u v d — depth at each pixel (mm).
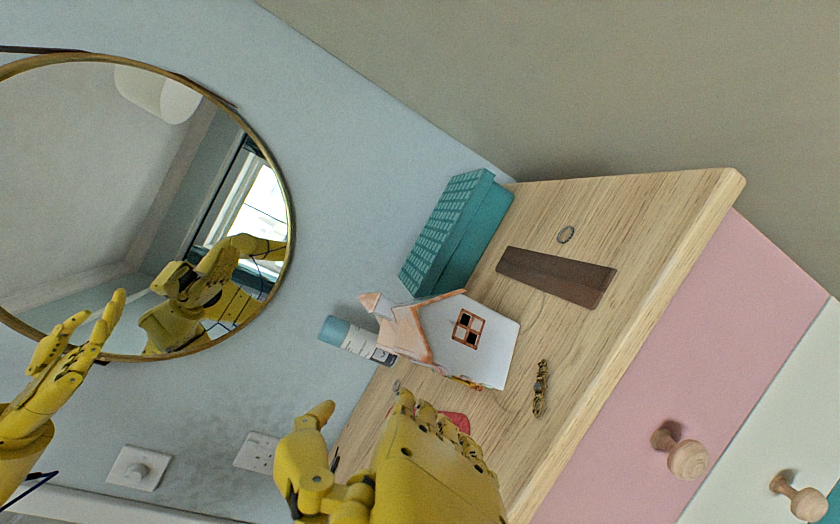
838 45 163
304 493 131
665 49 214
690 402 273
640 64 235
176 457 624
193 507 654
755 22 173
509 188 509
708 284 249
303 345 635
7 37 448
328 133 565
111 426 586
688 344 258
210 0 489
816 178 249
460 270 475
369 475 145
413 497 127
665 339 251
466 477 164
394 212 620
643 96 263
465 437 239
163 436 610
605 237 285
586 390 232
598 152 381
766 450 313
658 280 224
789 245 355
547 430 244
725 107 232
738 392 285
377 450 161
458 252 469
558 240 336
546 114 362
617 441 263
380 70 486
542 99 339
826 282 389
